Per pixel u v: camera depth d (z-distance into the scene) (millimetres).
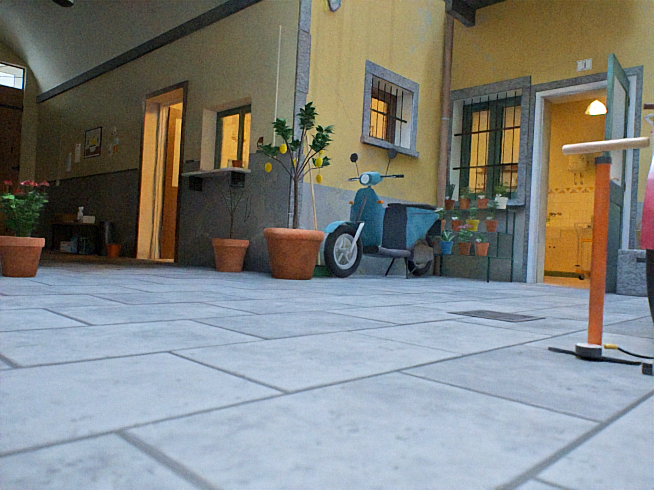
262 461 631
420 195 6491
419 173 6460
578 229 8806
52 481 554
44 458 610
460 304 2851
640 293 4441
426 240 5786
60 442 662
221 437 702
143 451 648
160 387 929
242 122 5856
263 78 5267
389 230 5459
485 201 6051
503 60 6252
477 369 1222
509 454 700
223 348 1300
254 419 783
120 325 1569
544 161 6117
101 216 7838
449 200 6347
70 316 1686
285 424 768
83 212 8323
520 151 6029
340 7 5353
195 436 700
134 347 1258
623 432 816
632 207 5202
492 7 6383
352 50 5505
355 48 5538
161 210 7174
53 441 661
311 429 753
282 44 5085
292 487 567
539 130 5912
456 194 6818
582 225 9315
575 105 9502
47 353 1143
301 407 855
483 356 1388
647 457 715
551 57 5855
